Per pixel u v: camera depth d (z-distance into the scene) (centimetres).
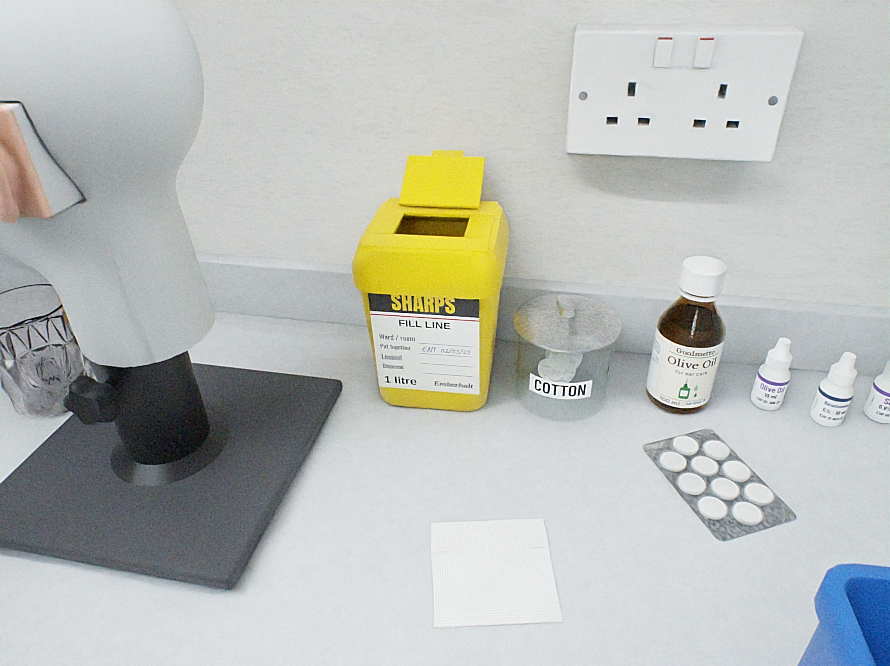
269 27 51.9
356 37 50.8
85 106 29.4
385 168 56.3
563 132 51.4
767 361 50.6
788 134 48.0
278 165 58.4
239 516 42.3
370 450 49.4
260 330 63.9
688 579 39.3
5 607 38.9
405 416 52.6
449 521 43.5
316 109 54.7
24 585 40.2
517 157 53.3
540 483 46.2
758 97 44.1
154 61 30.3
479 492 45.6
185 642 36.8
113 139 30.8
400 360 50.3
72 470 46.2
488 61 49.7
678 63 44.1
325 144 56.3
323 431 51.3
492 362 56.8
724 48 43.0
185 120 32.9
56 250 34.8
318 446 49.9
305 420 50.1
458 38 49.3
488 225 47.9
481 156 53.9
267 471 45.6
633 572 39.8
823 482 45.6
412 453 49.0
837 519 42.8
